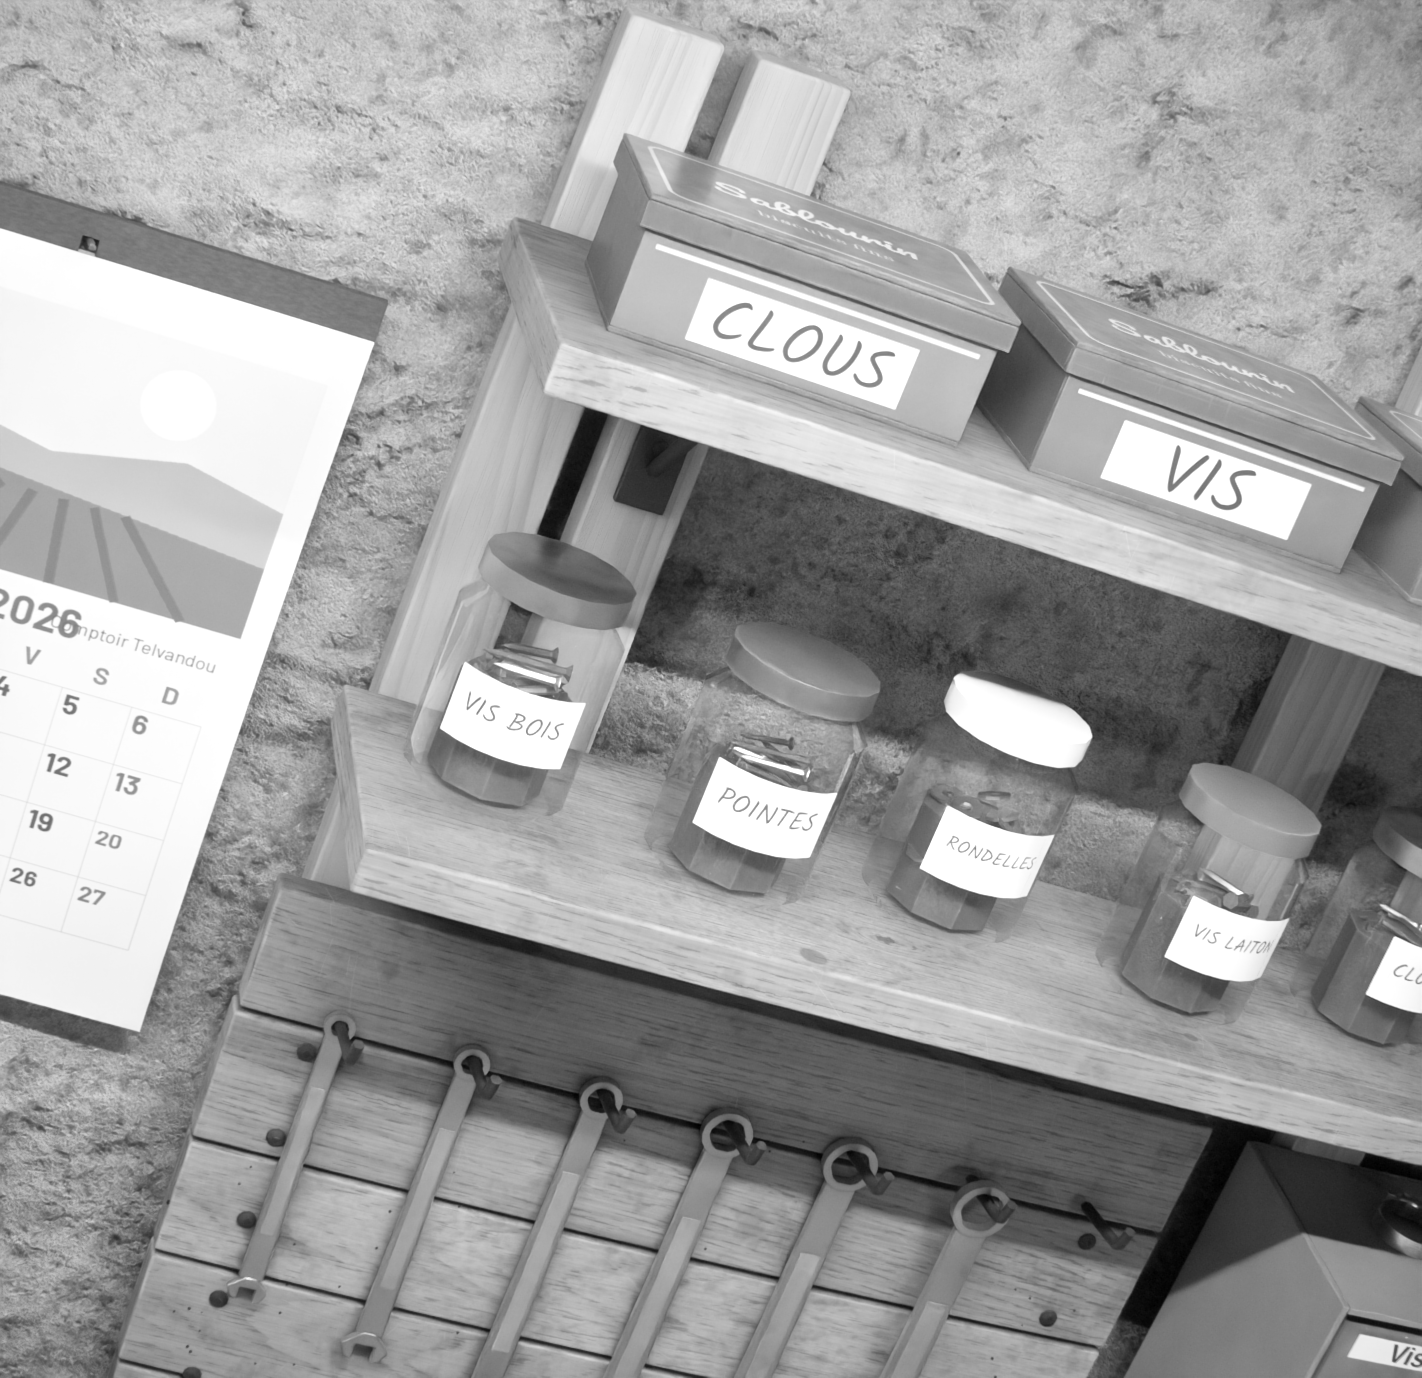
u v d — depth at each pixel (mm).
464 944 1434
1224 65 1378
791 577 1449
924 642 1476
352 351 1348
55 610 1370
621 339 1185
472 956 1437
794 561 1446
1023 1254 1560
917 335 1205
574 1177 1486
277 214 1329
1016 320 1205
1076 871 1539
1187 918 1367
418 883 1249
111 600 1373
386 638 1427
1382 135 1404
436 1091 1463
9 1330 1546
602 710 1420
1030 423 1248
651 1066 1477
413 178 1341
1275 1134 1608
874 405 1214
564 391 1155
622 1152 1494
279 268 1329
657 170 1211
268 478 1364
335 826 1420
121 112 1298
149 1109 1505
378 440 1385
